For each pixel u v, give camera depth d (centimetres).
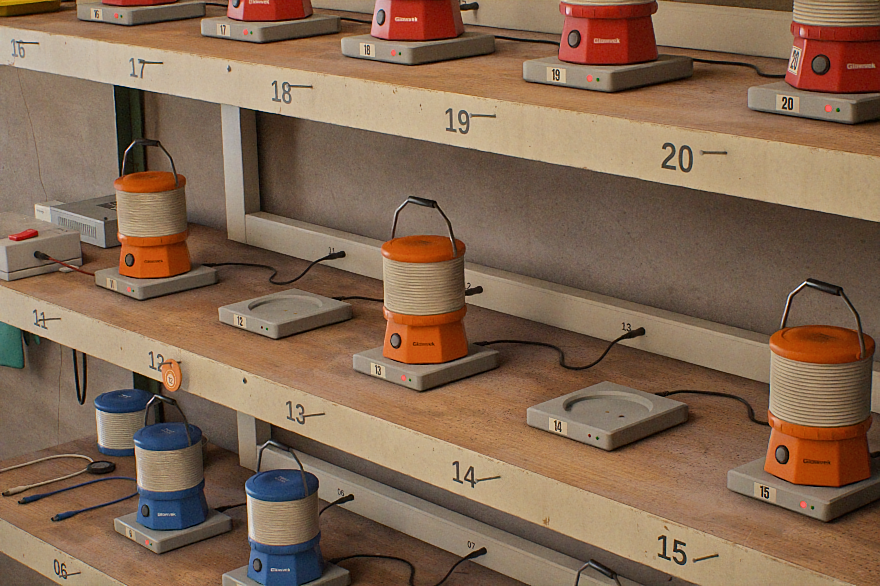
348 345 211.3
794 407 159.3
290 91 186.3
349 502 253.8
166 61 201.8
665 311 206.2
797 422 159.4
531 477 170.7
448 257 194.4
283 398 197.8
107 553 241.7
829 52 150.3
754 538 154.6
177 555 240.6
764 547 152.7
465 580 231.1
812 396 158.1
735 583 154.2
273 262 249.8
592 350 207.5
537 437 179.9
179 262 235.7
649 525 160.4
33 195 310.4
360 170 244.2
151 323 221.9
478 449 176.9
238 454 277.2
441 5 188.2
